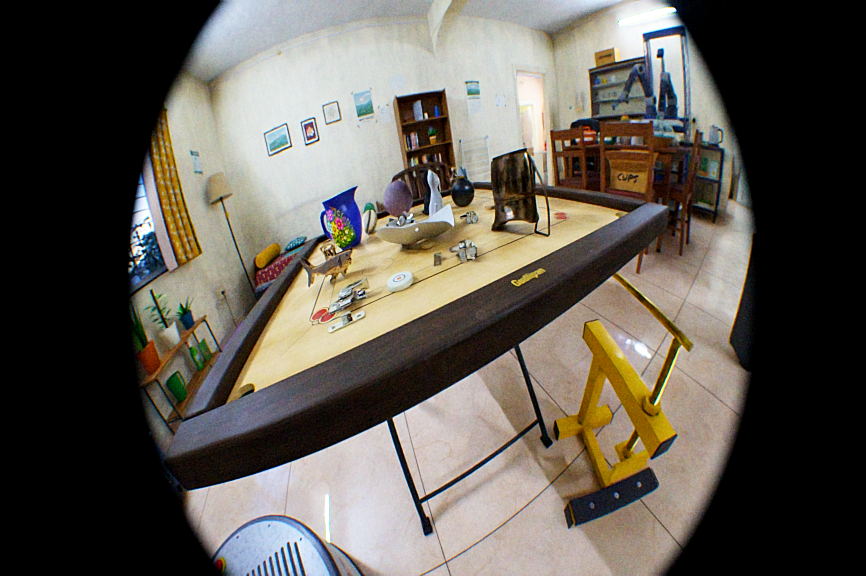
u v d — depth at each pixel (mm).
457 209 649
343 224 516
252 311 311
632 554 321
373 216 650
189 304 1274
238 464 116
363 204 3108
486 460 625
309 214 2824
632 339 893
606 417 628
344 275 388
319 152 2633
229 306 1906
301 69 2165
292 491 655
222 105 1808
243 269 2344
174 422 816
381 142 2936
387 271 360
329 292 345
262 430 120
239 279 2211
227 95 1801
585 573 345
